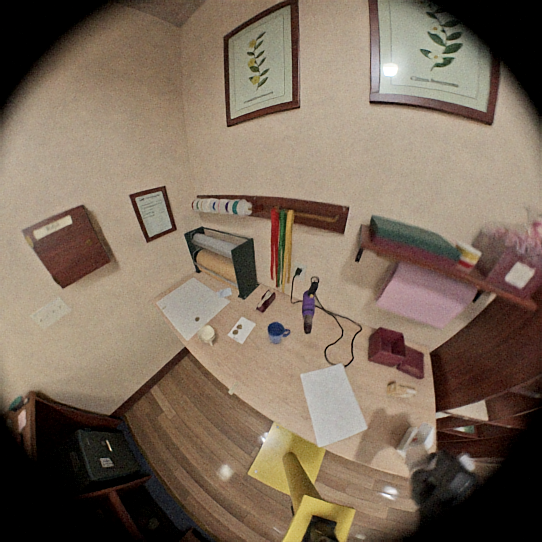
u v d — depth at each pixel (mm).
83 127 253
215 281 1058
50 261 282
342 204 500
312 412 386
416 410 289
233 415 866
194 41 293
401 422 276
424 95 157
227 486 393
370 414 338
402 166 315
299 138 447
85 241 415
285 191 603
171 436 634
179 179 819
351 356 562
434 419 230
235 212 684
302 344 643
